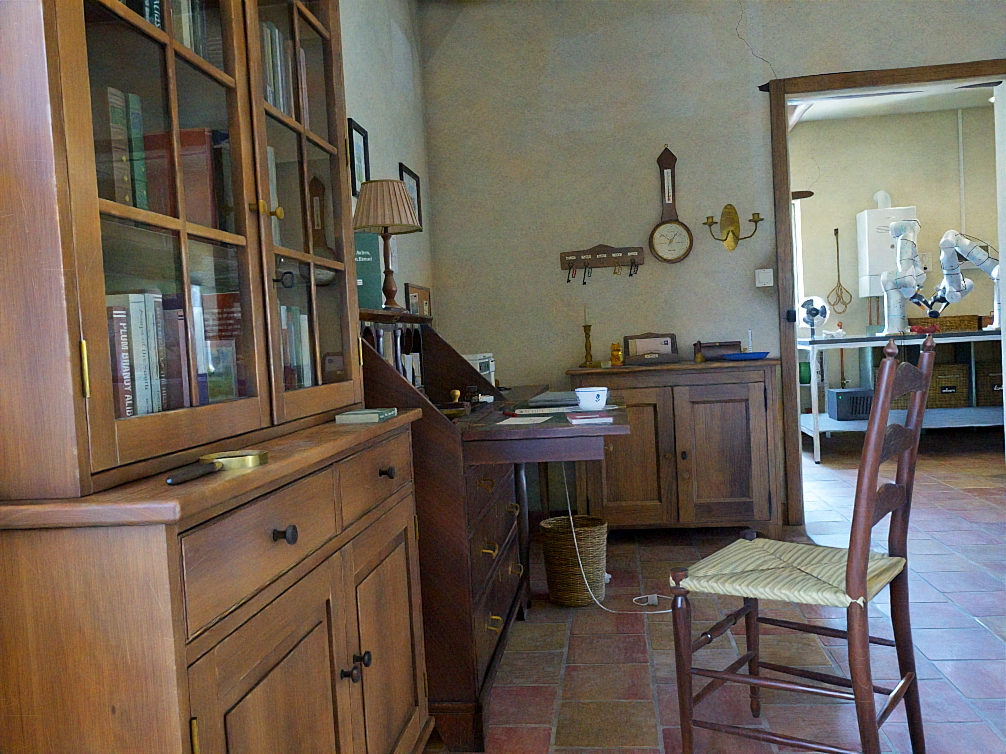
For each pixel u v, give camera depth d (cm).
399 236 372.8
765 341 422.2
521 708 230.1
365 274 246.4
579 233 430.3
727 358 391.2
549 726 218.7
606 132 426.3
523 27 428.5
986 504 445.1
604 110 425.9
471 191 435.7
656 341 417.0
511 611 274.7
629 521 394.0
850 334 763.0
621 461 394.0
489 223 435.4
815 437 602.6
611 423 204.5
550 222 431.8
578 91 426.9
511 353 437.4
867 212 727.5
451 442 205.2
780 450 424.0
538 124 430.0
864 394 653.8
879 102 706.9
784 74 415.0
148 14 123.7
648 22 421.3
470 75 432.8
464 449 207.3
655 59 421.8
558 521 331.6
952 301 612.6
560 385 435.2
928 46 406.7
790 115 684.4
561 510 437.3
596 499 395.3
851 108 721.5
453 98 434.4
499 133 432.6
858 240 753.3
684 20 419.2
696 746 203.7
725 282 423.1
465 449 207.3
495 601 245.8
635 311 429.0
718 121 419.7
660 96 422.4
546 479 412.6
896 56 408.6
